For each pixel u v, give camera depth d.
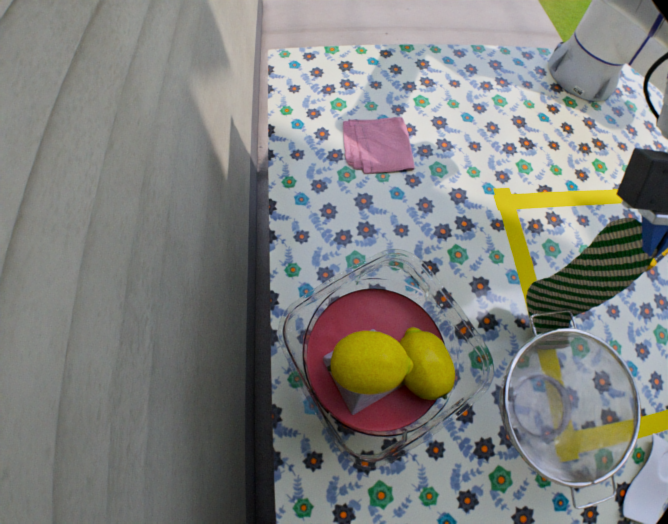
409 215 0.748
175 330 0.683
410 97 0.871
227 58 1.243
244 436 1.206
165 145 0.681
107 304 0.460
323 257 0.714
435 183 0.778
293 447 0.587
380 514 0.548
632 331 0.654
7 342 0.292
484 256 0.714
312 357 0.518
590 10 0.745
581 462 0.569
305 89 0.881
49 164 0.361
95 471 0.393
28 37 0.311
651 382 0.616
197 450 0.760
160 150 0.660
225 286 1.107
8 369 0.289
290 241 0.727
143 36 0.589
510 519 0.540
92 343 0.423
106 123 0.465
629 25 0.676
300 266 0.707
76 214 0.400
